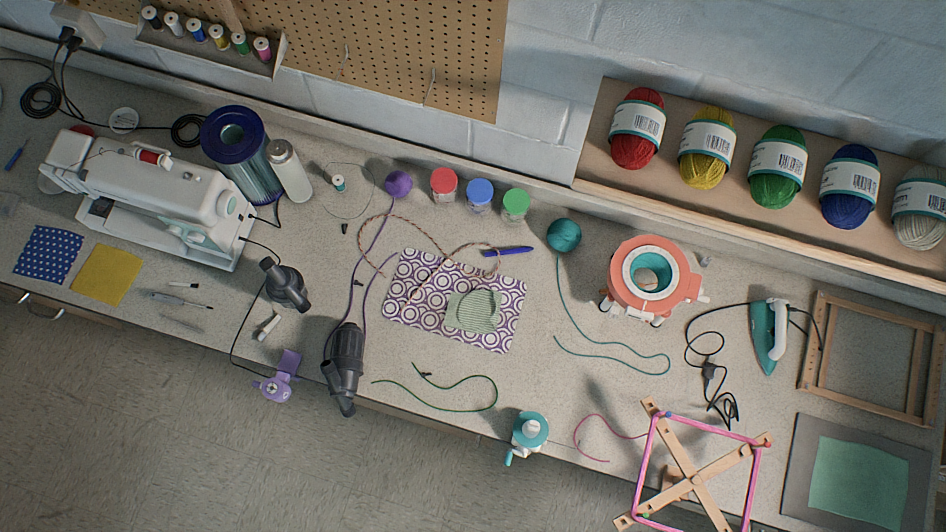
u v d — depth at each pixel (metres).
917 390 1.766
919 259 1.274
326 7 1.389
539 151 1.740
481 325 1.802
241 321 1.819
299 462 2.440
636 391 1.768
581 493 2.410
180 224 1.629
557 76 1.430
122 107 1.969
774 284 1.841
